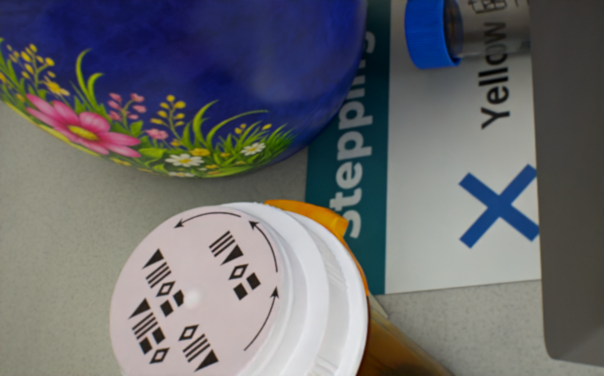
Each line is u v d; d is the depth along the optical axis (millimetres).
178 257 156
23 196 317
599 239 94
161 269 156
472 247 242
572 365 220
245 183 281
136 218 293
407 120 266
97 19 195
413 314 242
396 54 277
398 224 254
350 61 250
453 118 260
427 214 252
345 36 240
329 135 275
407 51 276
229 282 150
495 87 259
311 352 148
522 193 243
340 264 162
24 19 194
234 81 216
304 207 173
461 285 239
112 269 289
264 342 143
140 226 291
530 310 230
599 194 96
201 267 153
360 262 254
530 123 250
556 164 112
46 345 288
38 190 316
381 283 249
